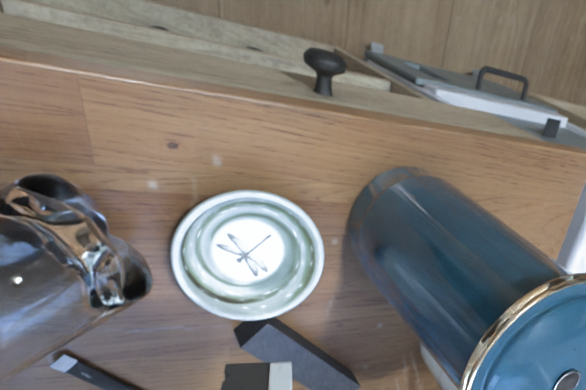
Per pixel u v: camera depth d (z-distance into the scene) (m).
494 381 0.249
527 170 0.434
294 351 0.387
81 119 0.255
